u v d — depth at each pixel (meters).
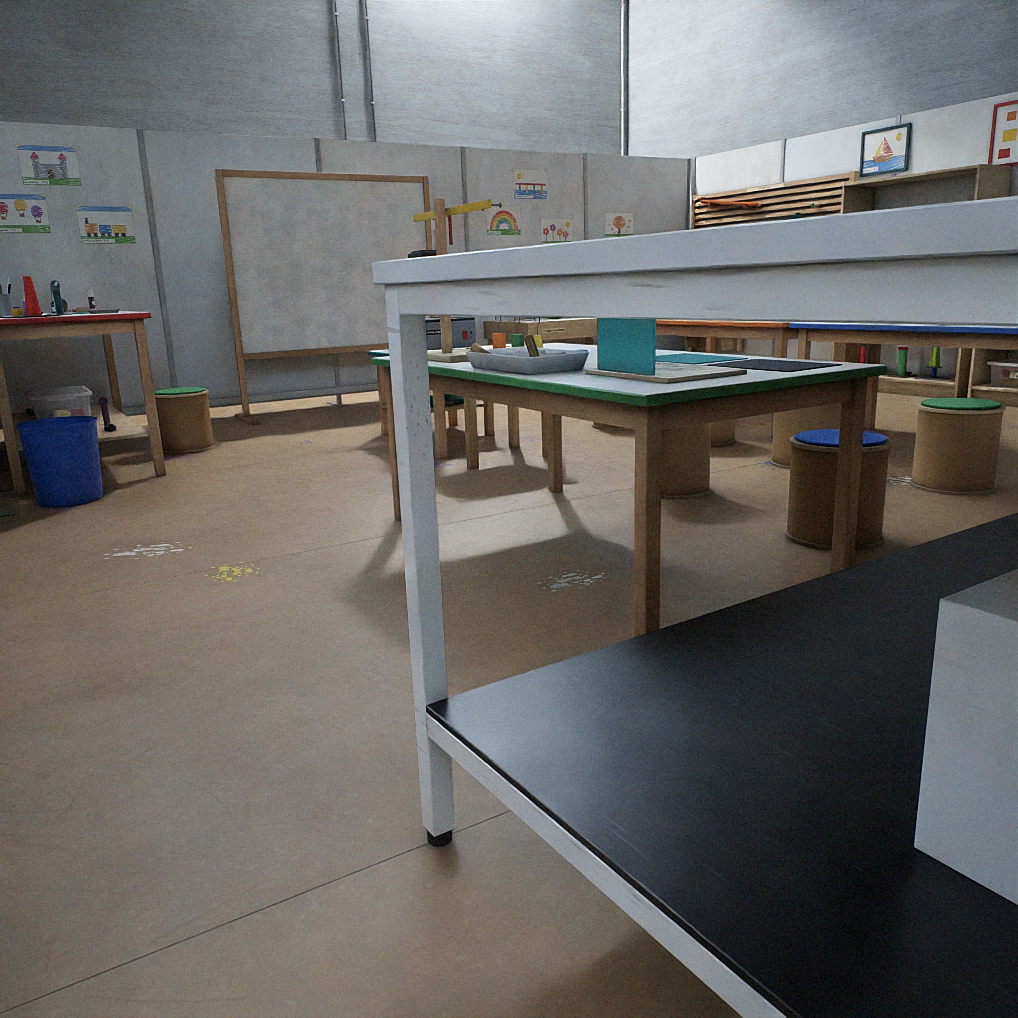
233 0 6.200
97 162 4.899
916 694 1.125
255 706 1.647
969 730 0.757
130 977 1.001
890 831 0.853
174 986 0.985
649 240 0.624
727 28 6.970
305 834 1.253
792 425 3.433
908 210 0.455
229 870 1.180
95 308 4.373
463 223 6.162
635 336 1.893
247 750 1.489
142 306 5.177
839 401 2.014
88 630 2.058
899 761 0.973
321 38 6.569
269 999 0.962
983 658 0.734
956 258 0.448
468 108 7.308
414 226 5.686
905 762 0.971
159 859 1.209
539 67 7.575
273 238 5.229
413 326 1.026
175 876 1.172
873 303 0.492
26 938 1.068
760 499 3.026
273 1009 0.949
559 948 1.020
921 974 0.678
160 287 5.201
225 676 1.782
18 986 0.994
